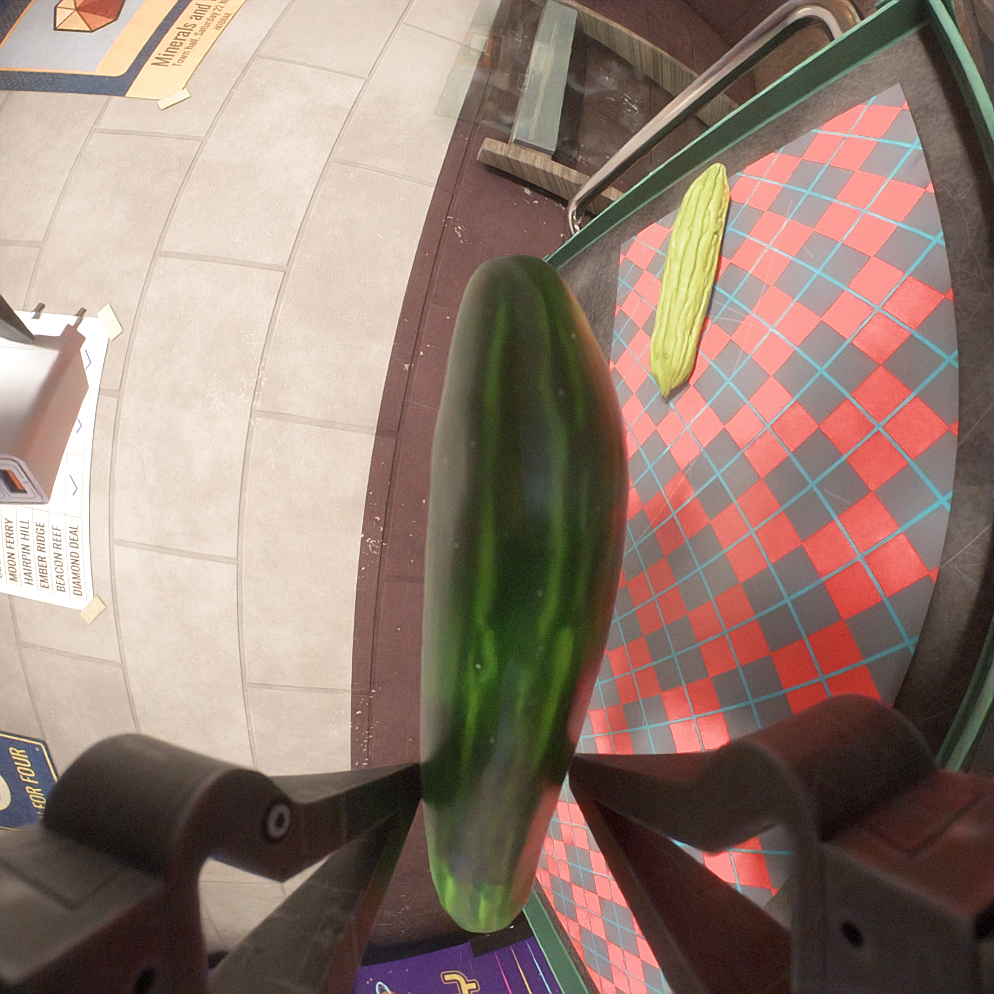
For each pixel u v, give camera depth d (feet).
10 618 0.836
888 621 0.307
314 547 1.438
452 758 0.175
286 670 1.428
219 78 0.890
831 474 0.420
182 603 1.219
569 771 0.245
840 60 0.269
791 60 1.922
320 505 1.431
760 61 0.429
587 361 0.168
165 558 1.178
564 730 0.168
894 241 0.298
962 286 0.226
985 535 0.214
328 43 1.037
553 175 1.434
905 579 0.297
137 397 1.063
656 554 0.764
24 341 0.189
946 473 0.261
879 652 0.308
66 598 0.972
